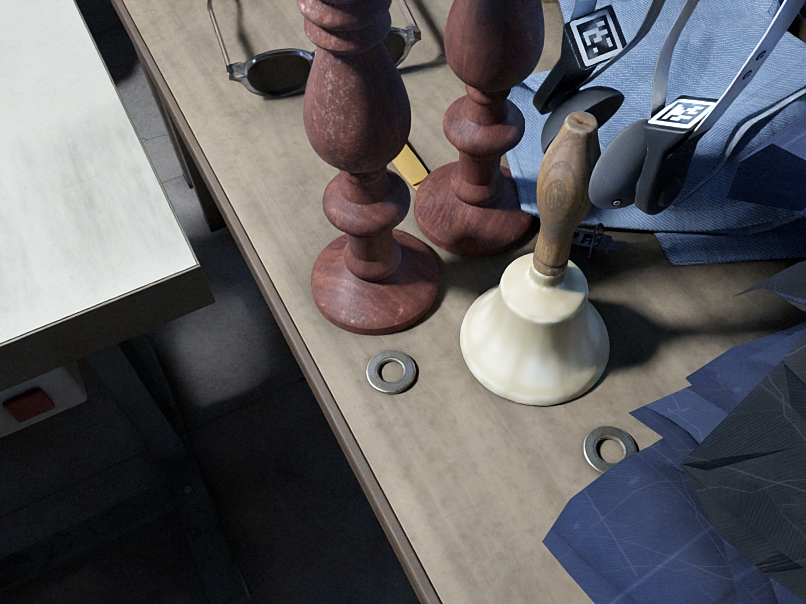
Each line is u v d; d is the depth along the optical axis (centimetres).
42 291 45.6
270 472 118.2
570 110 30.7
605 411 40.0
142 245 47.4
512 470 38.3
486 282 45.0
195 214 149.4
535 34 35.8
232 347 131.5
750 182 24.1
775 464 21.2
